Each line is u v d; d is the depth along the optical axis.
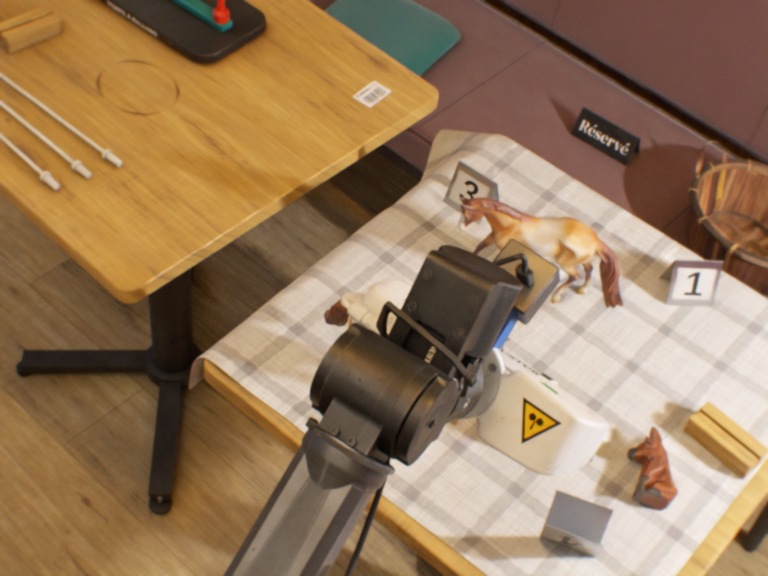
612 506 1.375
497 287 0.741
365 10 2.340
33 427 2.235
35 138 1.672
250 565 0.700
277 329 1.490
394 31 2.306
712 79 2.185
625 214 1.682
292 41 1.865
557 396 0.863
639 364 1.514
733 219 2.109
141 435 2.246
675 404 1.477
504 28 2.403
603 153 2.189
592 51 2.336
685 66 2.211
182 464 2.214
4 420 2.238
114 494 2.160
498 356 0.845
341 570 2.107
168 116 1.728
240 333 1.482
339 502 0.696
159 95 1.755
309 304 1.522
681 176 2.170
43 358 2.286
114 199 1.612
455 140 1.808
